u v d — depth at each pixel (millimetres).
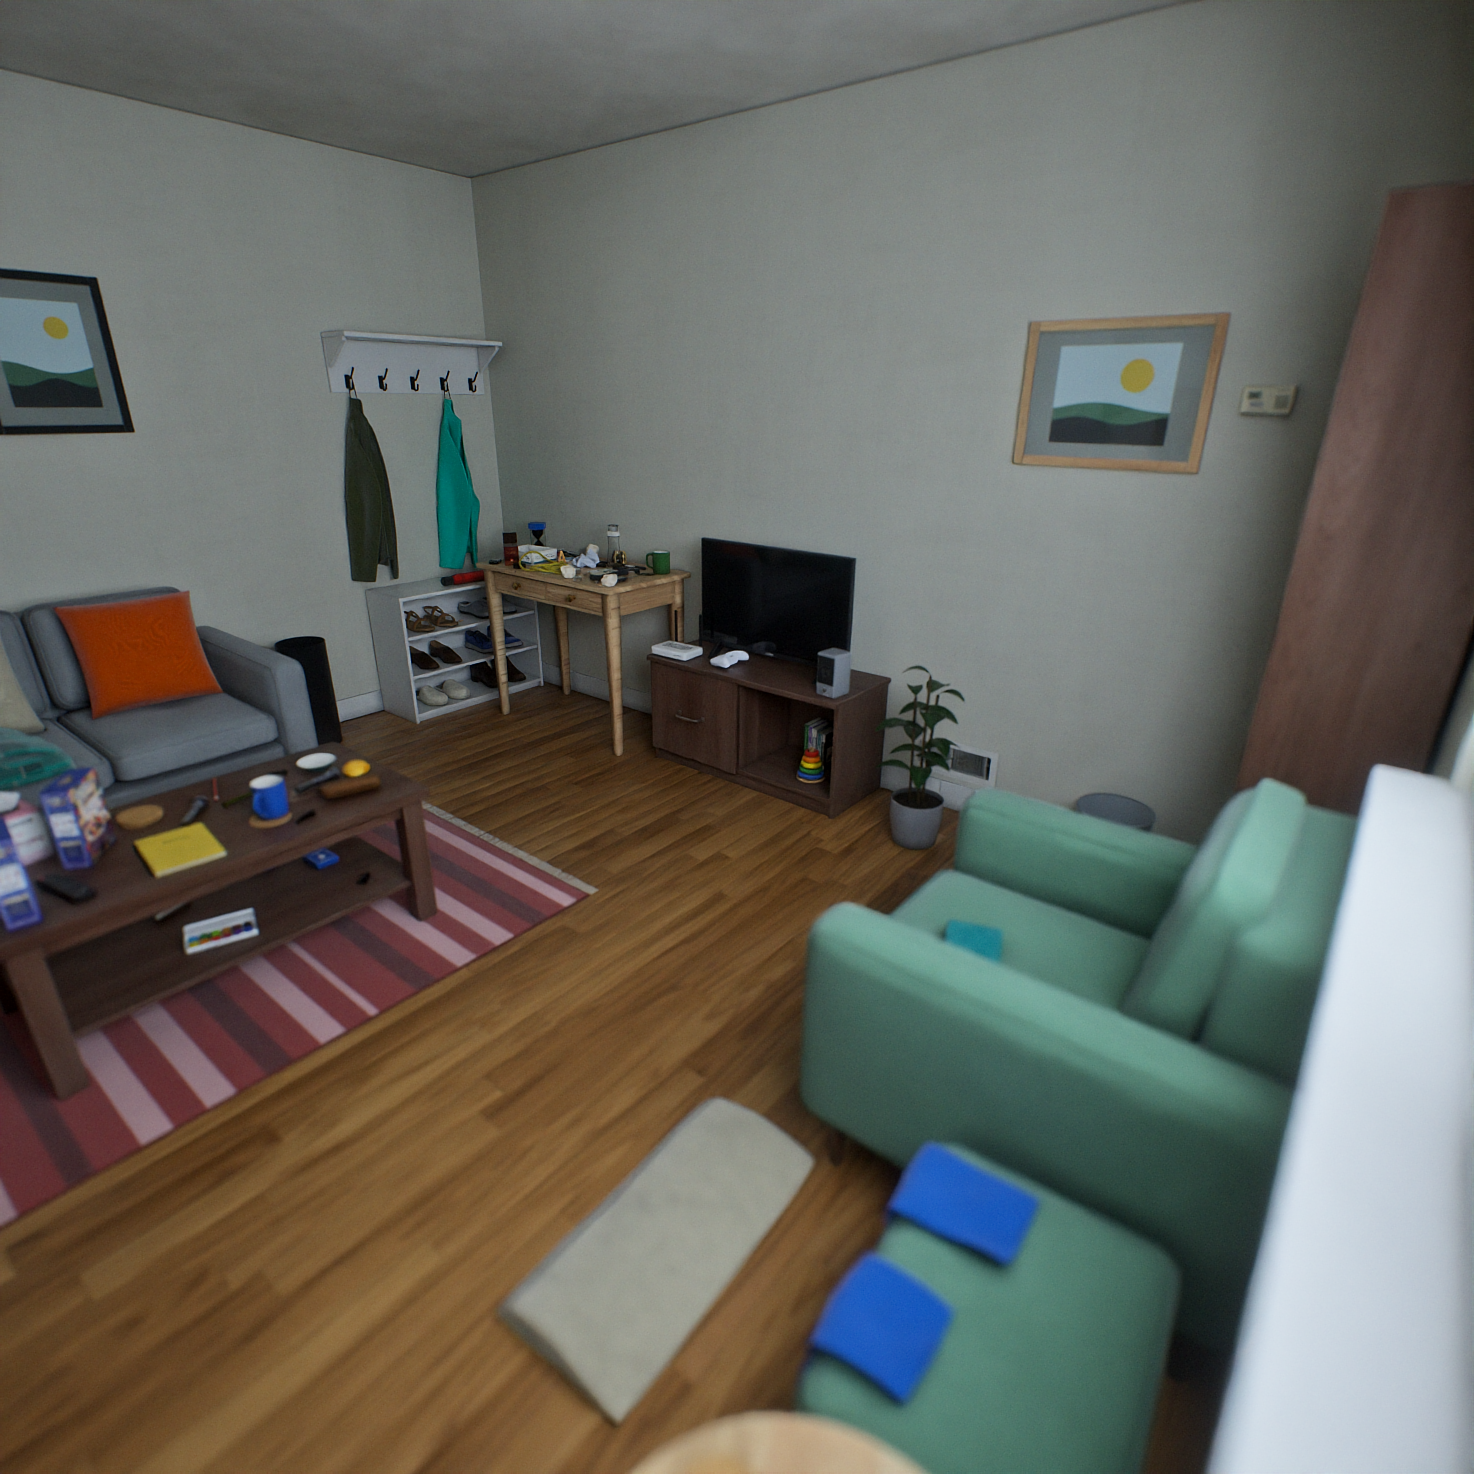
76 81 2768
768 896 2683
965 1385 1030
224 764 2908
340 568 3908
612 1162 1743
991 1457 958
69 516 3076
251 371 3425
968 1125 1415
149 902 1895
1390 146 1993
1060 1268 1171
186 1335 1414
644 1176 1675
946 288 2728
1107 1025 1276
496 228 3934
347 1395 1332
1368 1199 628
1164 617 2600
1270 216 2167
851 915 1544
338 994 2215
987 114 2509
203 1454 1256
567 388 3942
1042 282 2546
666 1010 2178
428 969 2315
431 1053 2028
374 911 2573
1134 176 2325
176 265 3146
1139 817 2742
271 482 3585
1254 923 1182
